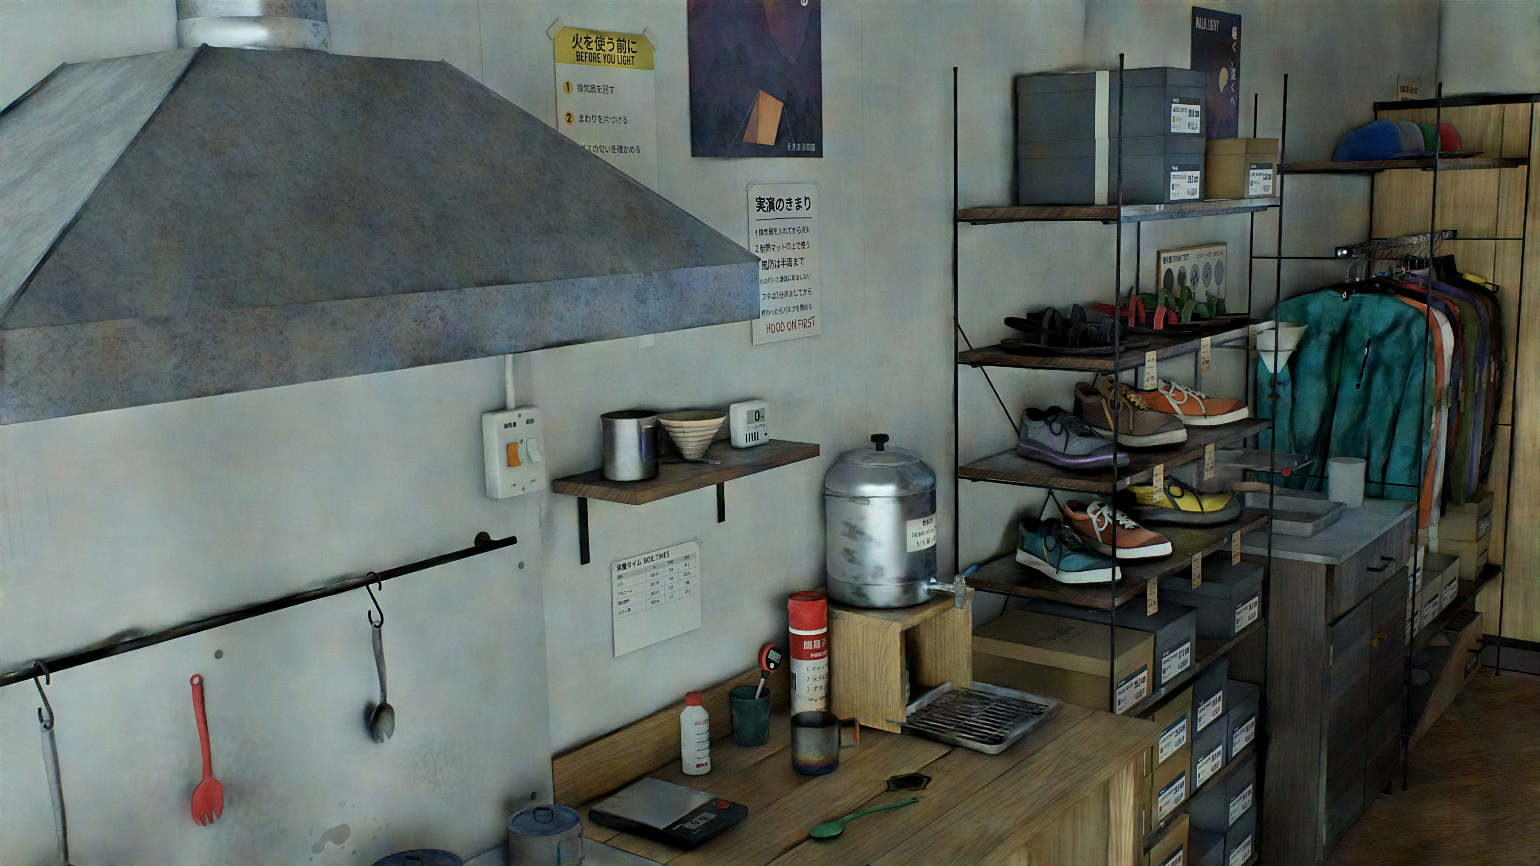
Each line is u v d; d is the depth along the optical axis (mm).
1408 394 4120
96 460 1587
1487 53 5717
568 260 1520
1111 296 3620
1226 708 3491
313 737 1839
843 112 2654
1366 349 4175
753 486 2533
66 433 1559
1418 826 4013
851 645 2526
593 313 1536
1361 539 3685
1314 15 4631
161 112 1284
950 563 3097
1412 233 5186
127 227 1185
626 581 2291
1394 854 3853
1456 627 4917
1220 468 4312
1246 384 4358
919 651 2713
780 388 2572
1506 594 5173
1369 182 5247
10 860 1550
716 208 2393
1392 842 3922
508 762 2109
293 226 1302
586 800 2243
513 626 2095
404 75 1533
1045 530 3082
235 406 1714
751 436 2366
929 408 2977
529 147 1596
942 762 2367
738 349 2469
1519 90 5669
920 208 2887
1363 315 4161
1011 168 3165
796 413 2616
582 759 2229
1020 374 3276
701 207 2363
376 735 1917
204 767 1676
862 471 2513
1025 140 3093
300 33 1509
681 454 2323
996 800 2217
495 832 2101
